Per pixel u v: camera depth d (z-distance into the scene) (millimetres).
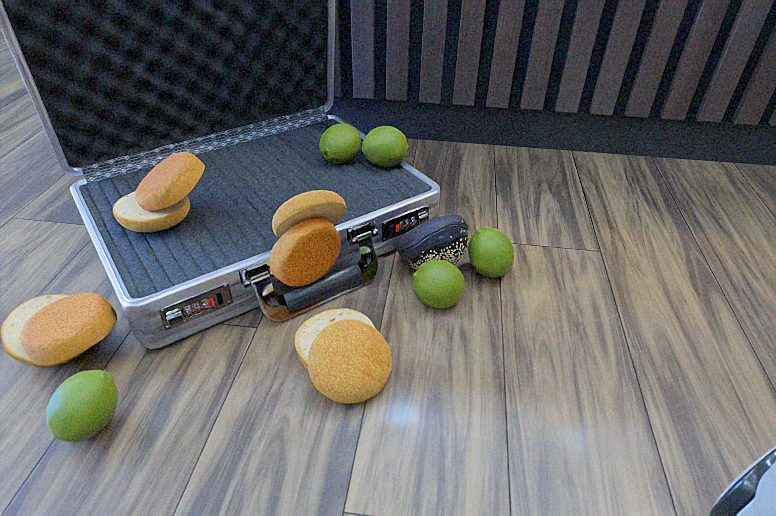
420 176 800
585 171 978
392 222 739
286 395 580
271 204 736
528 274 747
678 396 588
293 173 805
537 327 667
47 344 545
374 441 539
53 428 498
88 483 499
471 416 564
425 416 563
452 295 662
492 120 1022
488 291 718
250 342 639
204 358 619
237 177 791
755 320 683
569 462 524
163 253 648
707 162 1013
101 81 718
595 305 700
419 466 518
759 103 922
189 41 755
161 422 551
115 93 745
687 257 783
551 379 604
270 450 529
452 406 573
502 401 579
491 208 876
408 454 528
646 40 896
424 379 601
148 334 604
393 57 953
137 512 479
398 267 754
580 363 623
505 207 879
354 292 711
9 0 606
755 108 928
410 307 691
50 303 605
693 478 514
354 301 698
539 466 520
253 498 491
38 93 677
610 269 759
